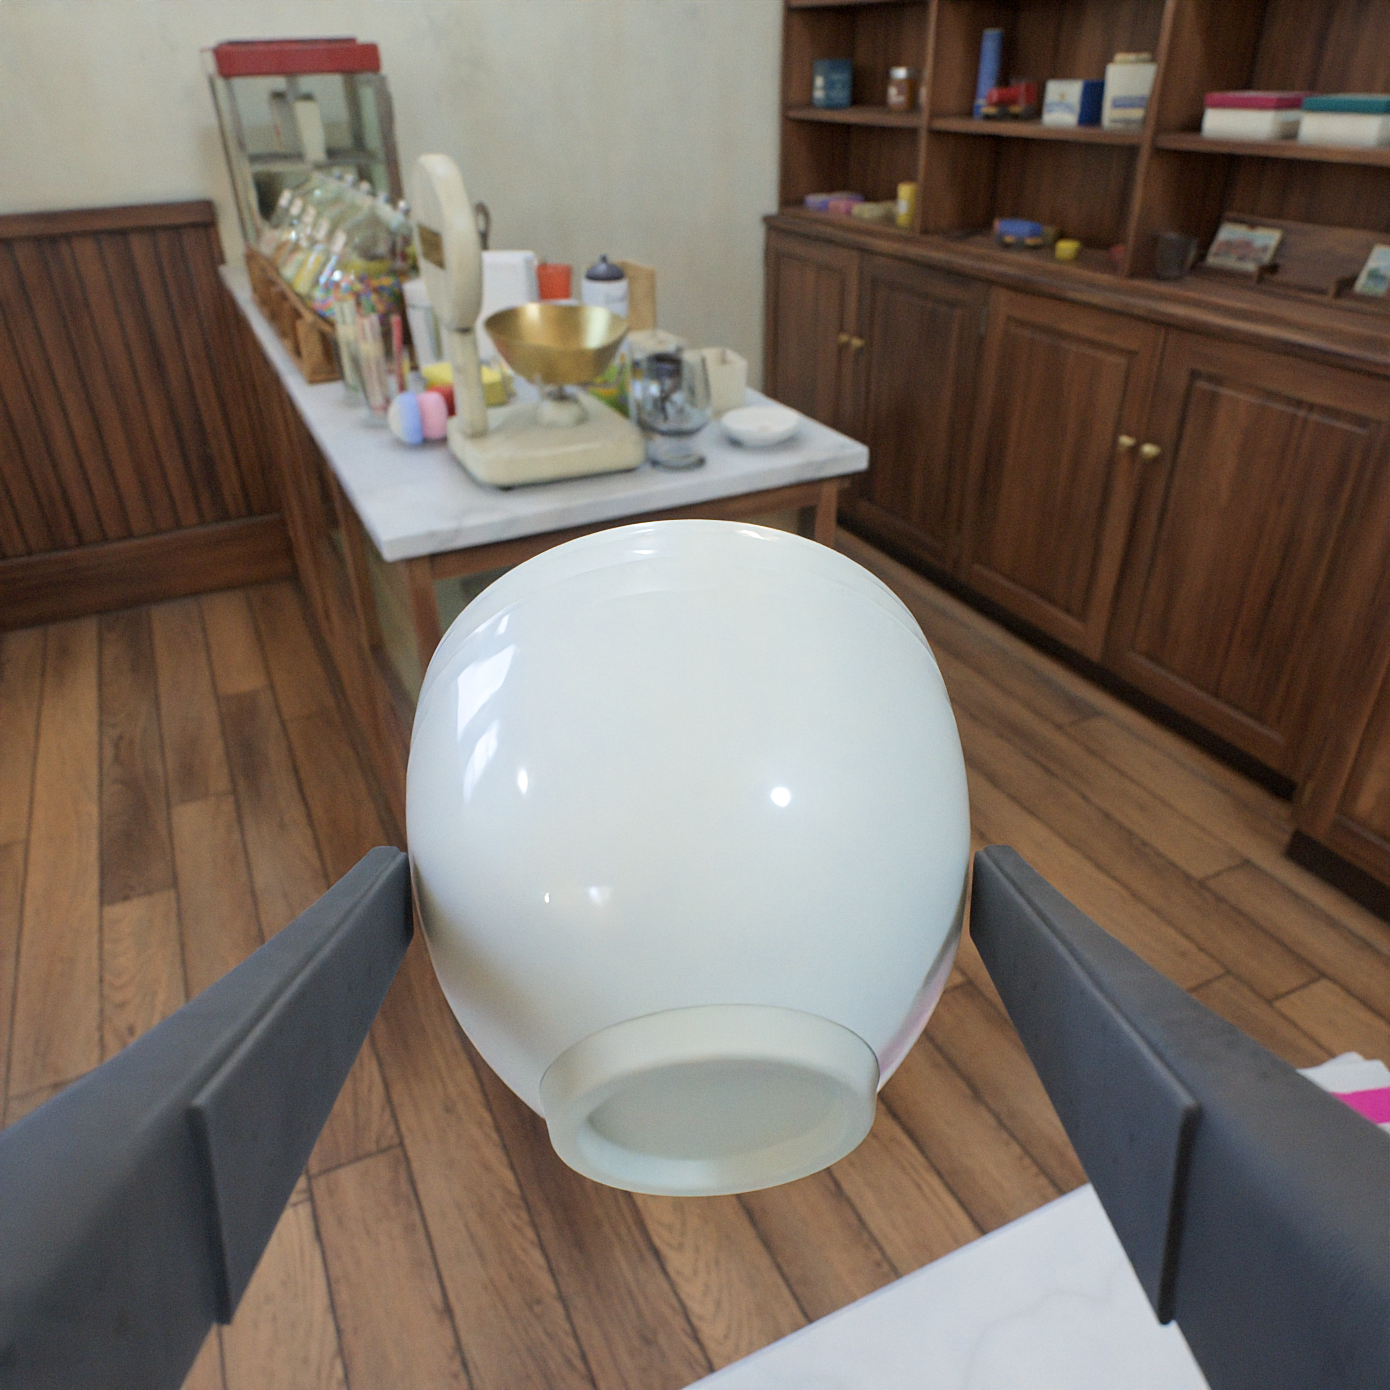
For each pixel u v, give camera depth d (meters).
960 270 2.649
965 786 0.137
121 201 2.724
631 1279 1.408
